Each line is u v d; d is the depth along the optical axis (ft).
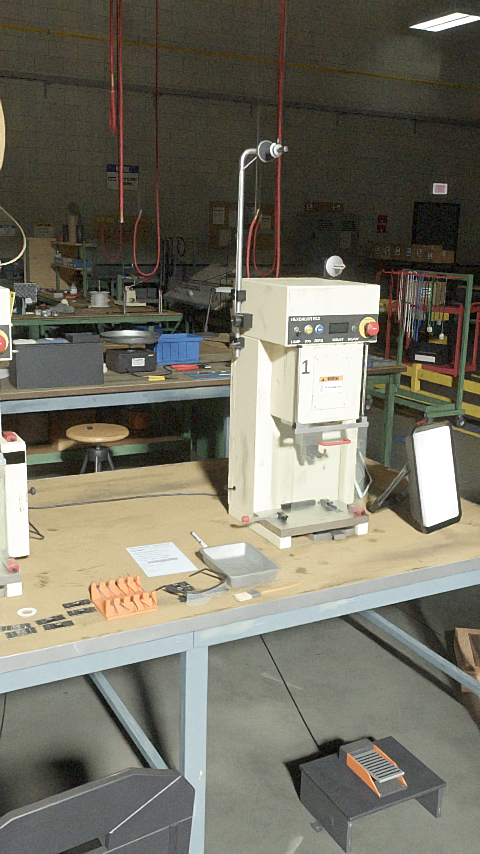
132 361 14.694
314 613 7.271
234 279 8.316
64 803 3.781
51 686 10.150
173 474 10.251
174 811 4.217
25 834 3.715
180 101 41.420
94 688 10.132
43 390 13.072
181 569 7.435
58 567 7.412
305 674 10.584
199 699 6.914
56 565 7.453
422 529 8.424
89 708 9.714
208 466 10.631
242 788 8.409
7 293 6.313
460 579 8.032
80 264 29.316
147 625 6.391
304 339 7.629
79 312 24.681
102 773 8.577
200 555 7.769
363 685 10.367
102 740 9.122
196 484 9.883
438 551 8.029
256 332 8.014
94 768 8.652
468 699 10.123
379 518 8.898
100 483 9.818
